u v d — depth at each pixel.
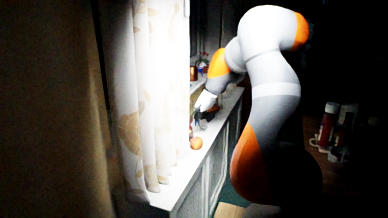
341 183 0.927
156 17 0.763
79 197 0.796
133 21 0.730
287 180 0.577
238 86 2.436
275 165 0.587
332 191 0.887
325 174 0.979
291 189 0.579
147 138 0.868
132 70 0.708
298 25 0.679
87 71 0.757
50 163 0.672
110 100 0.776
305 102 2.745
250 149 0.618
